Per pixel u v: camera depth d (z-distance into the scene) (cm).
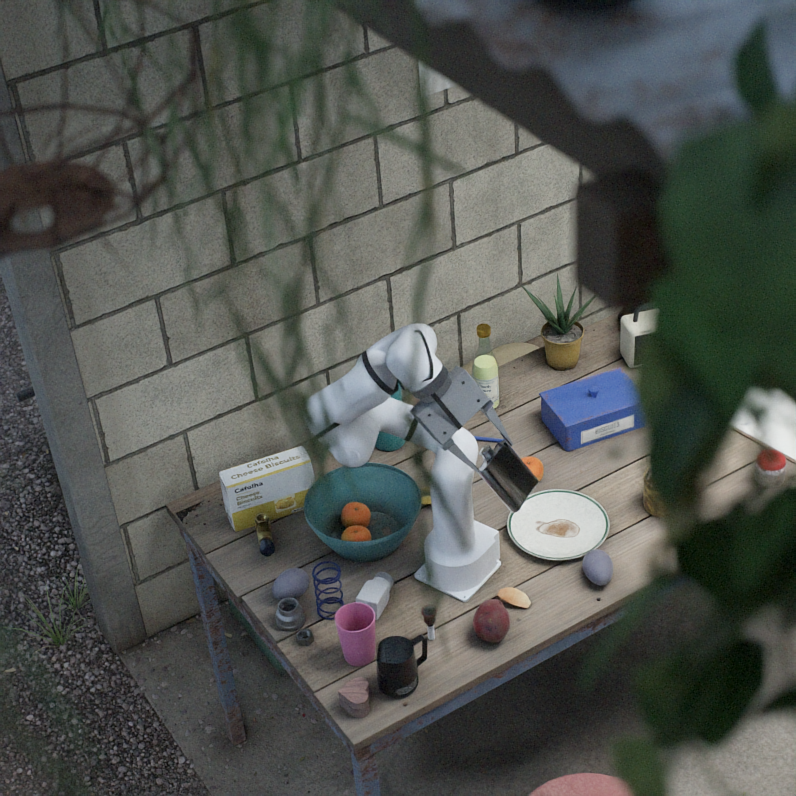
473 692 292.3
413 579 311.0
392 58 351.8
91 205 120.5
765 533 60.9
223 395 375.5
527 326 422.6
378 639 299.0
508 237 401.3
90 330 344.5
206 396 372.7
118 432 363.5
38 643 406.1
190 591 403.5
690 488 62.3
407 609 304.6
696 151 55.9
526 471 291.9
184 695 388.1
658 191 88.8
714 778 74.7
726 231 55.7
